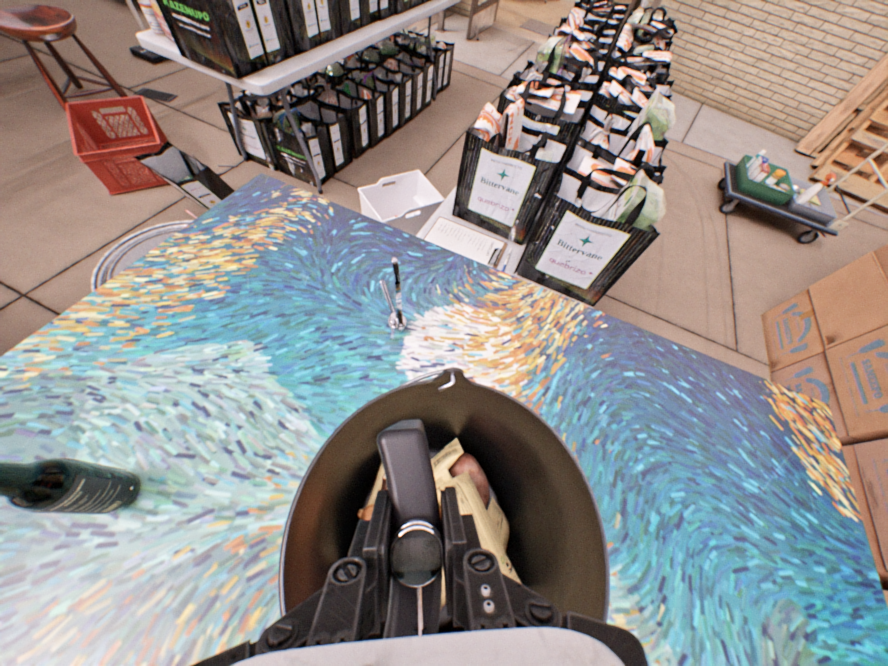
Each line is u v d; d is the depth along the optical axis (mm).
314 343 648
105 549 441
